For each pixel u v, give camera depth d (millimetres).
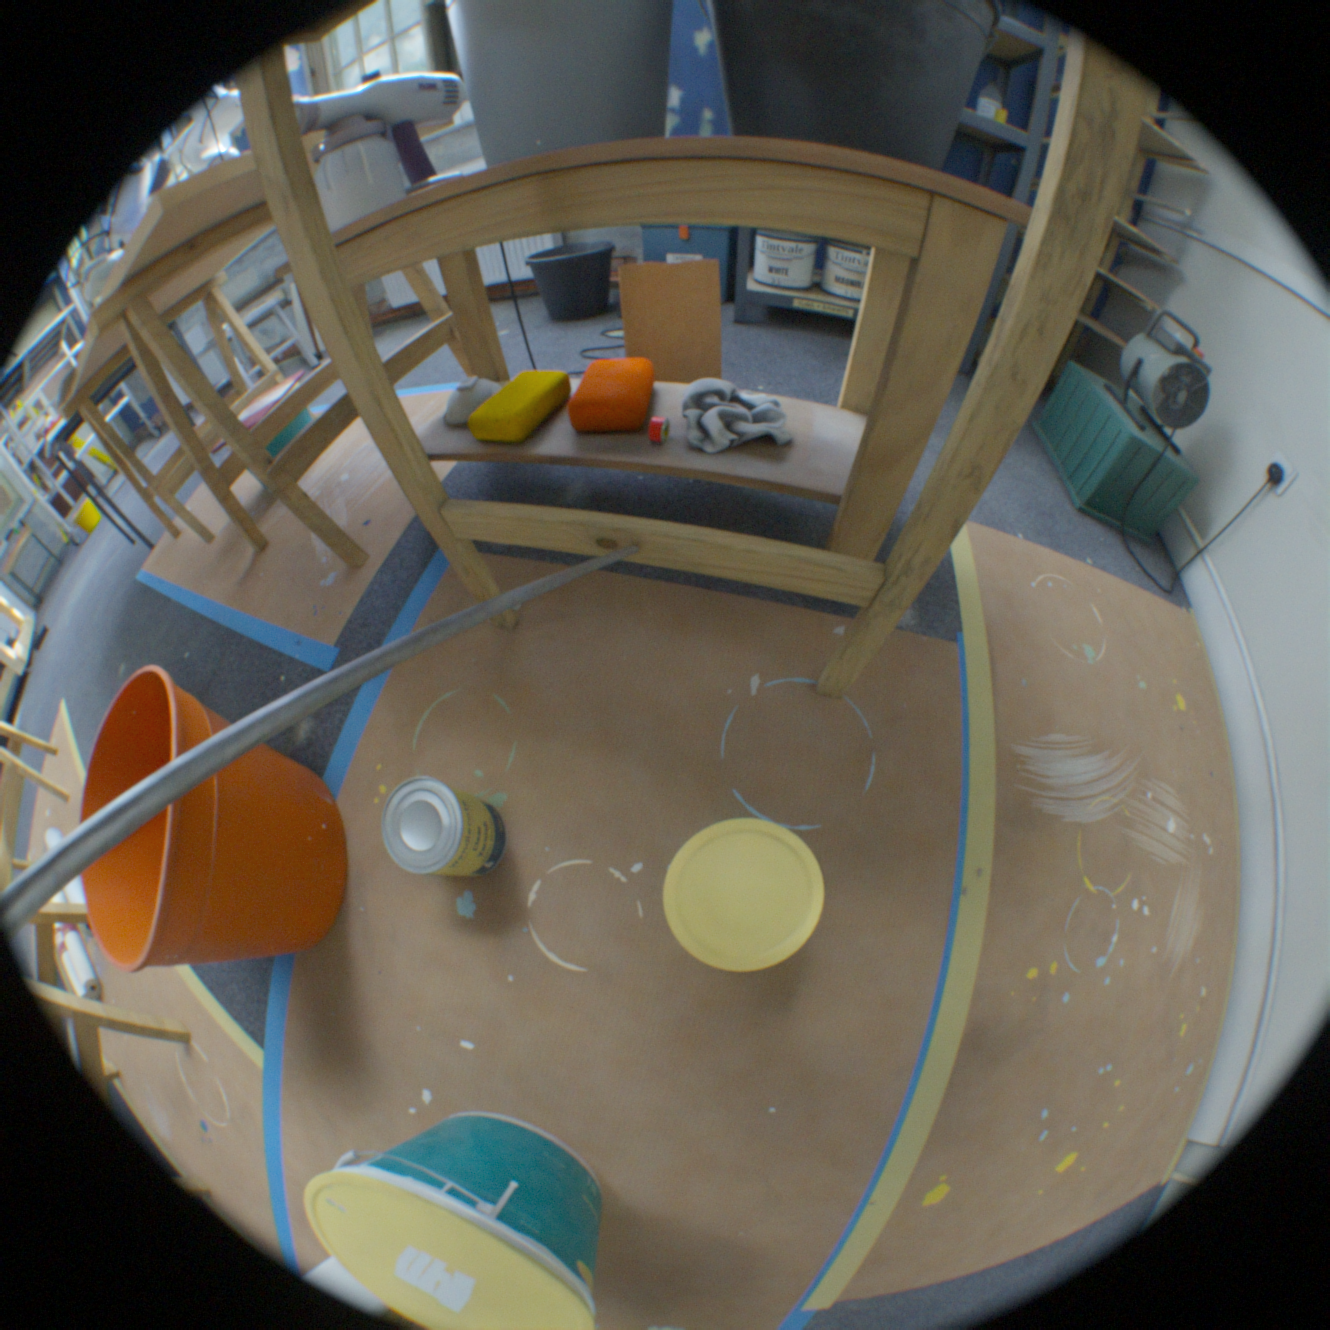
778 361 1010
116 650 611
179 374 252
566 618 611
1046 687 546
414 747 516
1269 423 275
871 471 421
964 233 181
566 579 243
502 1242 87
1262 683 384
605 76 141
